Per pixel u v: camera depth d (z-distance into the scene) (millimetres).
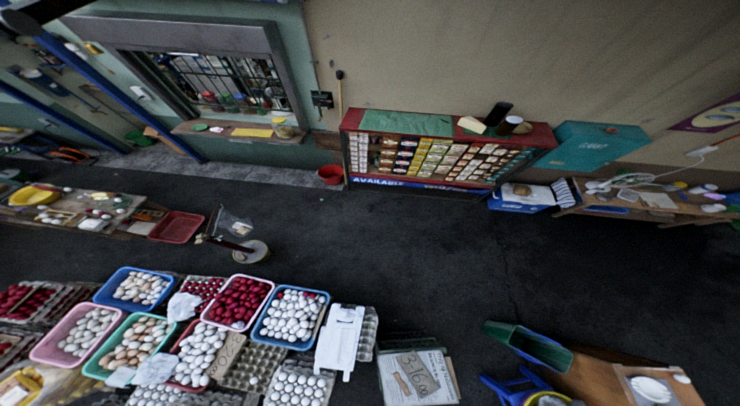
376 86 1517
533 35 1119
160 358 1270
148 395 1272
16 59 2011
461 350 1673
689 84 1255
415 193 2507
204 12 1202
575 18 1034
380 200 2539
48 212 1711
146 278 1628
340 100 1609
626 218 2273
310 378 1149
